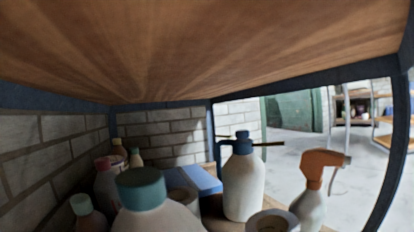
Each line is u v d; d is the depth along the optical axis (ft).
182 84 1.095
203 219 1.143
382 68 0.293
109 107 2.229
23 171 0.350
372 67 0.365
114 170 1.145
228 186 1.085
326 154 0.500
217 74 0.859
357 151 2.066
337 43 0.331
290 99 6.538
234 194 1.037
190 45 0.428
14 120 0.356
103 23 0.236
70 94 0.855
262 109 3.446
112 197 0.757
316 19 0.235
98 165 0.810
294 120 6.312
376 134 2.222
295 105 6.188
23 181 0.322
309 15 0.228
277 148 4.350
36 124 0.570
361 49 0.311
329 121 3.034
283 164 3.036
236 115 3.212
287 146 4.311
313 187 0.528
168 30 0.324
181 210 0.433
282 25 0.298
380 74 0.315
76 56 0.340
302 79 0.949
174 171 2.228
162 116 2.706
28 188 0.343
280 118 7.490
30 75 0.324
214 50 0.482
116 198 0.782
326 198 1.288
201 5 0.238
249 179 0.995
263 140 3.417
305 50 0.452
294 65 0.683
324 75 0.746
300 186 1.909
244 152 1.105
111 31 0.275
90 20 0.210
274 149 4.317
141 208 0.296
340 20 0.200
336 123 4.918
